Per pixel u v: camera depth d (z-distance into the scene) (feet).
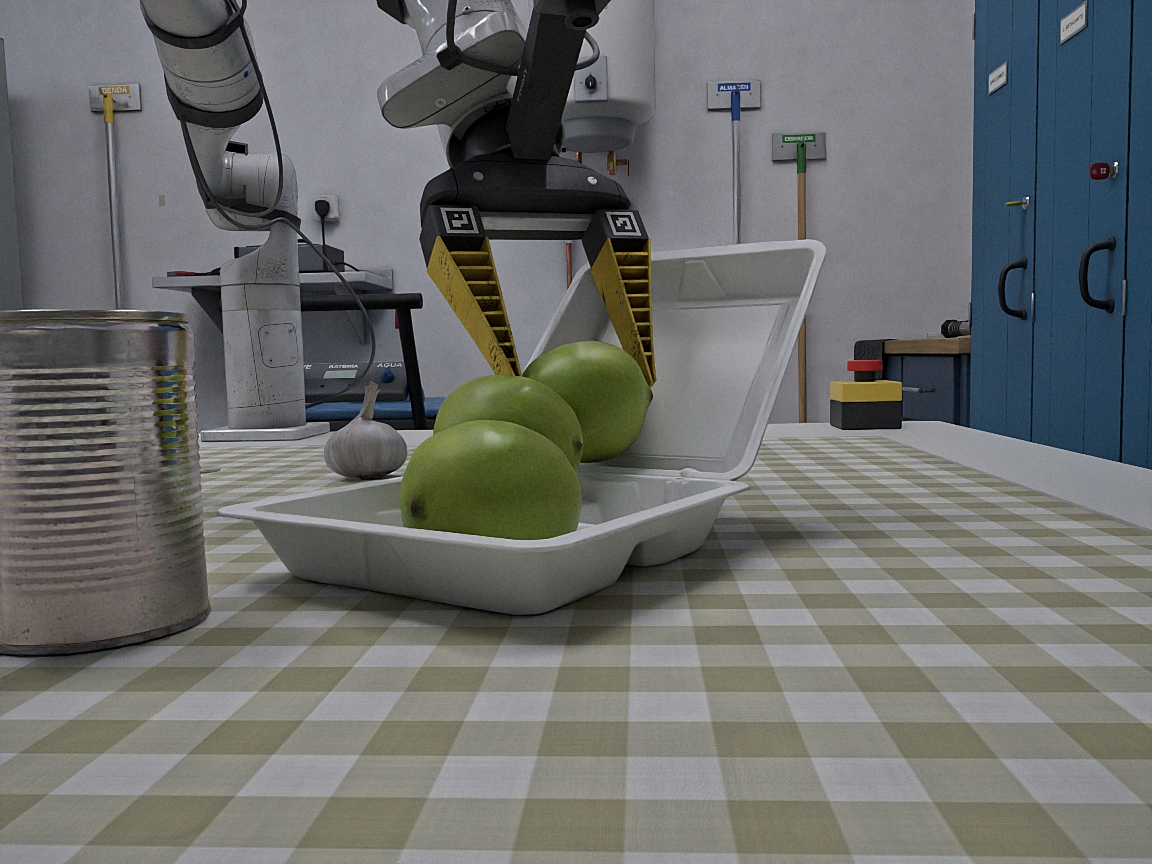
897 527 1.602
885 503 1.850
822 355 9.658
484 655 0.968
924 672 0.887
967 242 9.493
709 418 1.660
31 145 9.866
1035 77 5.293
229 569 1.396
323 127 9.704
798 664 0.918
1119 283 4.438
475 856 0.579
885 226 9.518
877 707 0.804
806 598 1.160
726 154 9.533
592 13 1.525
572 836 0.601
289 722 0.800
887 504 1.838
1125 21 4.343
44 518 0.986
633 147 9.571
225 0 2.959
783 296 1.804
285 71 9.674
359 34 9.606
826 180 9.507
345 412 7.219
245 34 2.952
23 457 0.980
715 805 0.637
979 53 6.108
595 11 1.538
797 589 1.204
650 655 0.956
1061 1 4.966
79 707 0.847
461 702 0.838
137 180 9.844
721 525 1.657
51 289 9.987
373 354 3.735
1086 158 4.730
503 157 1.768
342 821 0.627
